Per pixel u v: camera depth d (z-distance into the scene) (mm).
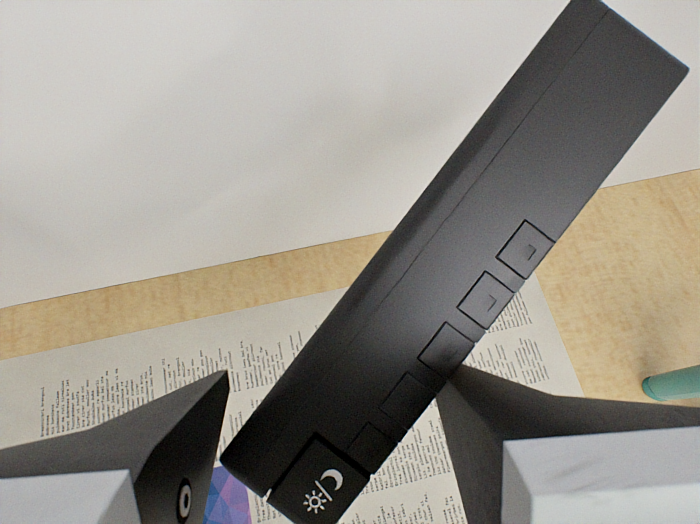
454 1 207
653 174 434
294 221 356
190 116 233
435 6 207
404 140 293
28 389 352
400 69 237
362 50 220
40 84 196
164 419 96
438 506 332
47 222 285
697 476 65
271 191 311
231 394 356
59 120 216
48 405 349
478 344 376
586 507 64
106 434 90
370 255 403
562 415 84
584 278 401
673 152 400
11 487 71
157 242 338
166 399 110
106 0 171
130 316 376
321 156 289
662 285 401
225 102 230
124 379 357
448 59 238
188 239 344
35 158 234
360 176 320
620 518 65
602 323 387
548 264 405
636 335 384
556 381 367
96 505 66
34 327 370
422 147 305
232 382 359
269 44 205
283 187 310
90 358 362
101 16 176
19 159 233
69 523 64
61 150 234
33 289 359
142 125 231
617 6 232
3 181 244
